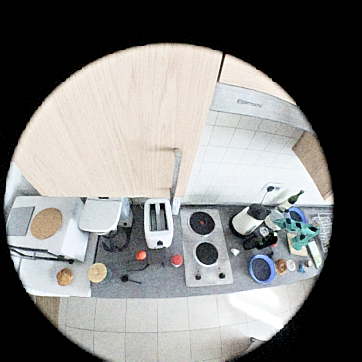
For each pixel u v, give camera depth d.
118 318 1.375
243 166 0.772
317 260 0.888
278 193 1.005
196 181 0.871
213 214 1.046
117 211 0.637
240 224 0.911
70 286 0.783
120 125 0.243
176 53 0.154
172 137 0.269
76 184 0.371
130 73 0.175
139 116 0.231
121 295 0.748
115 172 0.342
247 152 0.688
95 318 1.350
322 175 0.492
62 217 0.719
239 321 1.423
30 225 0.678
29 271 0.786
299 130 0.561
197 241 0.933
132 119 0.235
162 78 0.183
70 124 0.231
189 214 1.032
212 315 1.450
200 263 0.856
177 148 0.288
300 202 1.130
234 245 0.942
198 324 1.399
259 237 0.983
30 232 0.659
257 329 1.373
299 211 1.104
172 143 0.280
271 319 1.425
